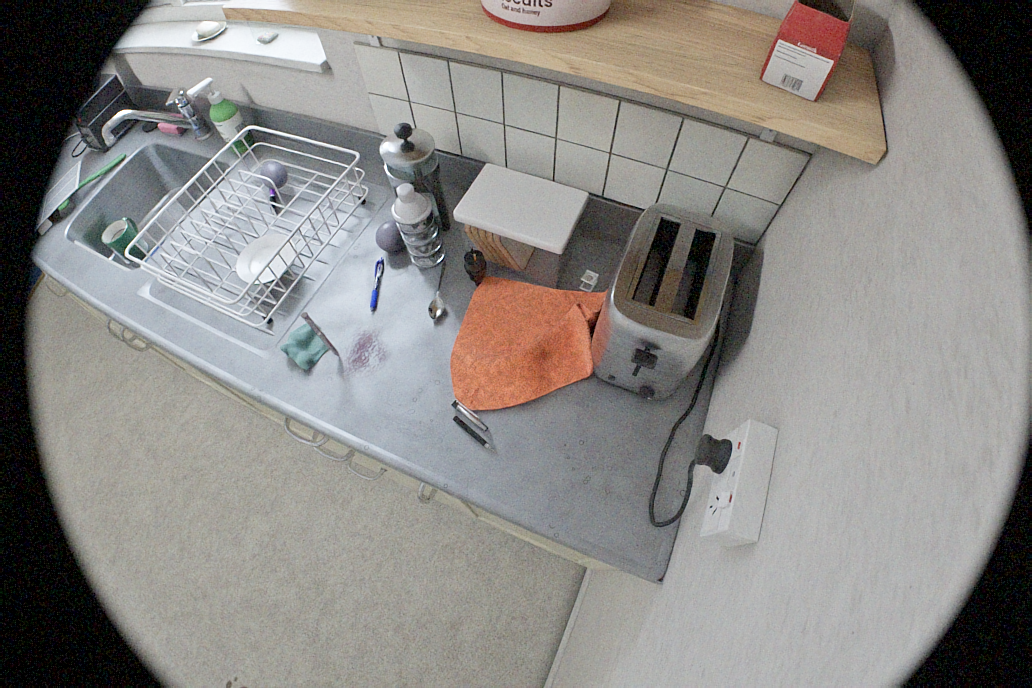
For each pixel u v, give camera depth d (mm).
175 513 1457
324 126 967
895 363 276
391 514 1484
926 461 215
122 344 1787
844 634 222
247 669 1231
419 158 756
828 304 415
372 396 739
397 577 1389
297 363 751
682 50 435
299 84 902
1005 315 185
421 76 764
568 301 827
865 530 245
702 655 390
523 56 443
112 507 1449
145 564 1362
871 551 232
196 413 1643
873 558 228
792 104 394
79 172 993
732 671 325
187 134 1093
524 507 656
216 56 883
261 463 1557
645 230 668
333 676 1240
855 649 207
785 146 618
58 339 1796
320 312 818
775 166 647
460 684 1243
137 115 878
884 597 205
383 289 843
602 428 715
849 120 387
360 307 823
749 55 436
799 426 389
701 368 767
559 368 759
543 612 1345
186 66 974
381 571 1396
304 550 1419
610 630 797
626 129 702
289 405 729
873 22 438
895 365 275
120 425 1608
